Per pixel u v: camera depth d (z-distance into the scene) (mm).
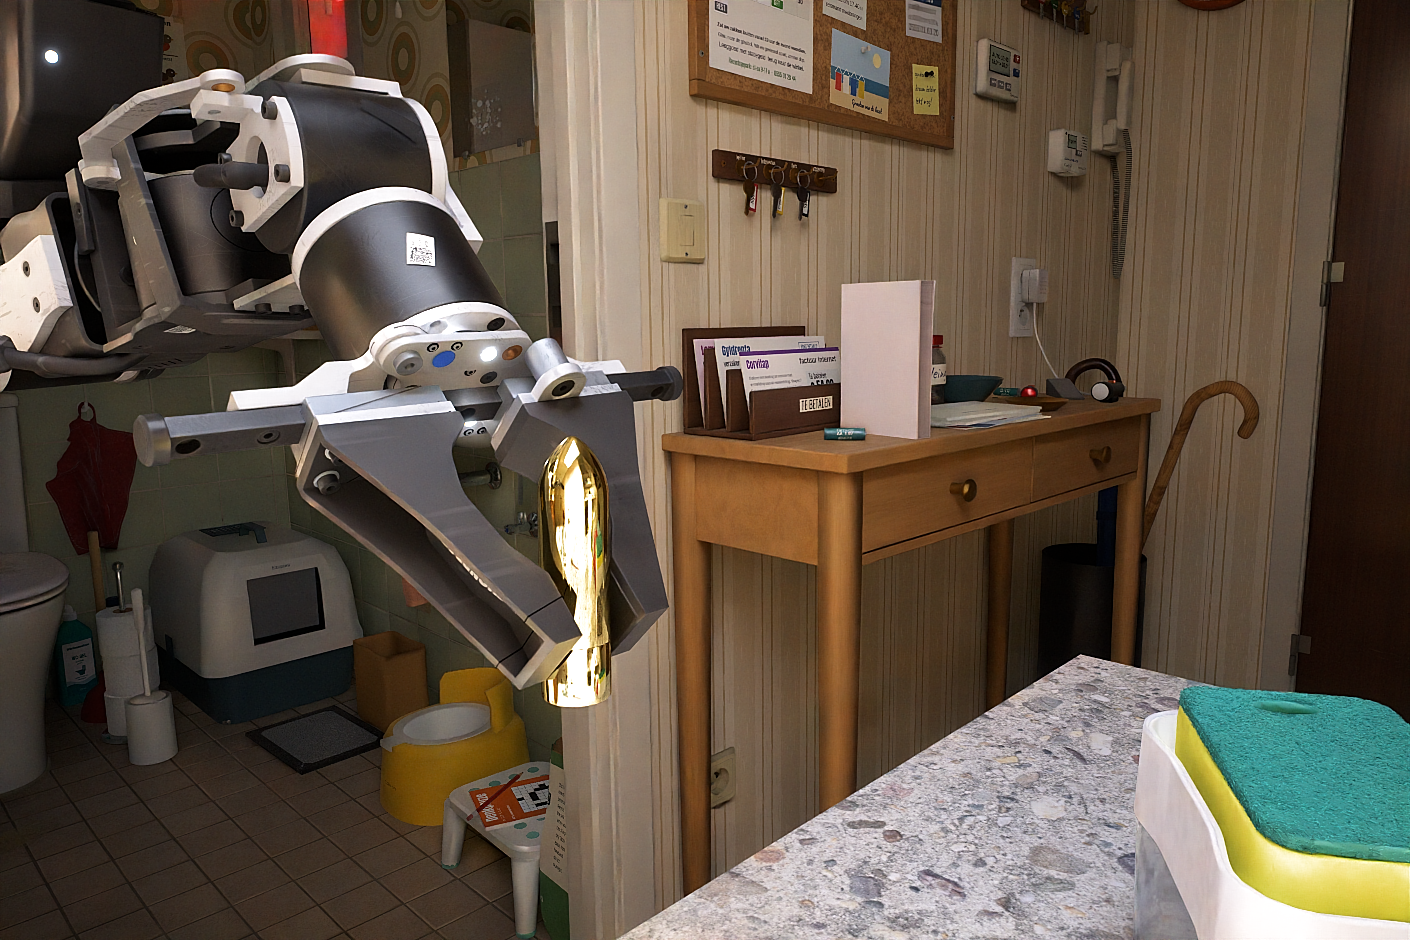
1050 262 1982
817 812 1596
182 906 1619
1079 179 2037
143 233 347
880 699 1697
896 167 1570
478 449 2110
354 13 2311
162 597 2493
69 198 379
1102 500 2014
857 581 1096
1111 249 2185
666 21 1198
